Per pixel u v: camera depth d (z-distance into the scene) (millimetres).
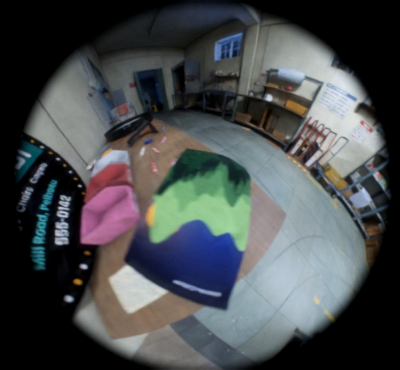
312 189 798
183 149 348
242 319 197
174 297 95
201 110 2962
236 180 256
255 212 201
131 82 1403
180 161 299
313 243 422
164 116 2635
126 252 138
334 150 611
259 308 230
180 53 1266
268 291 301
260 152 1192
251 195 229
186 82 1888
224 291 104
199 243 166
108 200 177
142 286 99
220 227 185
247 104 1694
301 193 769
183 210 207
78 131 218
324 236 416
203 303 88
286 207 686
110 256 122
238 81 1373
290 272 344
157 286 105
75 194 124
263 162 1055
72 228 78
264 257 468
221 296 97
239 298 310
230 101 2030
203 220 194
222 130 1594
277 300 233
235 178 261
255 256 142
